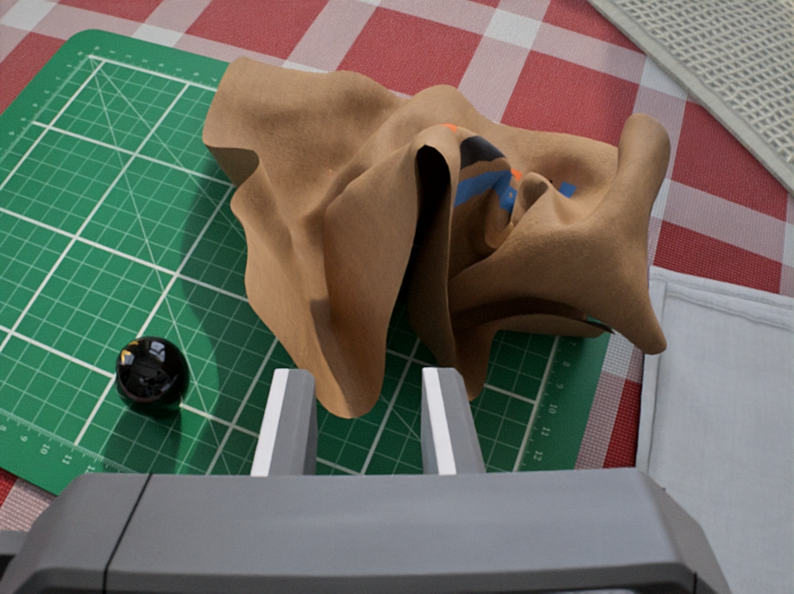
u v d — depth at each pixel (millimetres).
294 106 356
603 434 302
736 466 292
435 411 169
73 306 316
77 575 106
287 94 360
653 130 294
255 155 309
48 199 345
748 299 335
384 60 404
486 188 282
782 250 354
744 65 417
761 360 317
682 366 313
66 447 285
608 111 394
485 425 299
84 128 368
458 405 172
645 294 266
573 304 274
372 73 399
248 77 362
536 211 278
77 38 402
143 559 109
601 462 296
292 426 163
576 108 393
